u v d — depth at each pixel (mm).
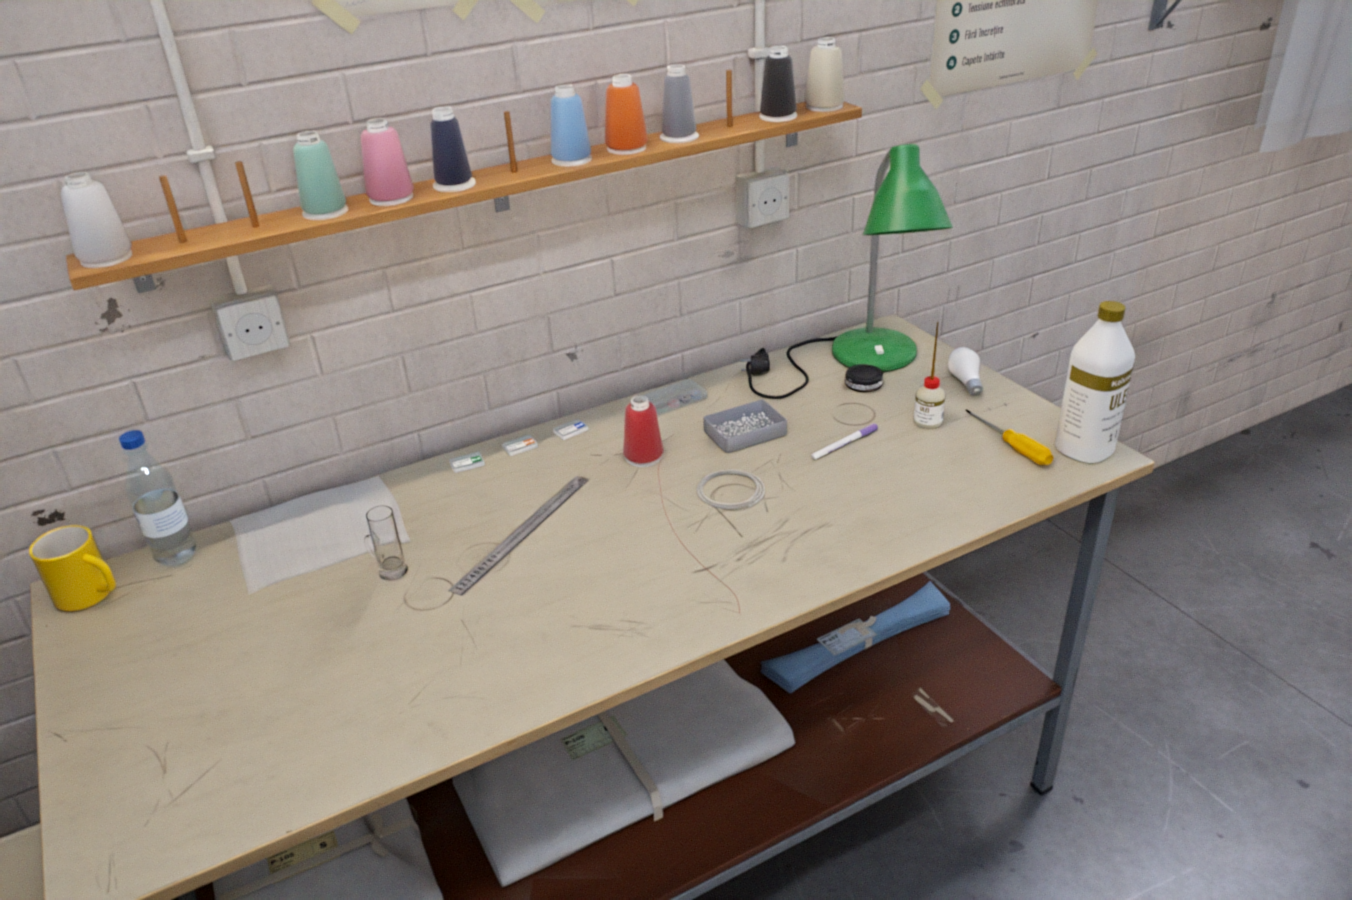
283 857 1646
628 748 1793
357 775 1218
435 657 1376
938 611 2104
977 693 1942
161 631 1445
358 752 1247
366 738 1265
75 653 1416
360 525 1627
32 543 1469
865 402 1865
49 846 1156
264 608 1475
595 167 1599
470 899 1636
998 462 1688
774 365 1995
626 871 1664
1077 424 1649
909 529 1554
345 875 1617
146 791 1214
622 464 1736
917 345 2034
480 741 1252
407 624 1432
